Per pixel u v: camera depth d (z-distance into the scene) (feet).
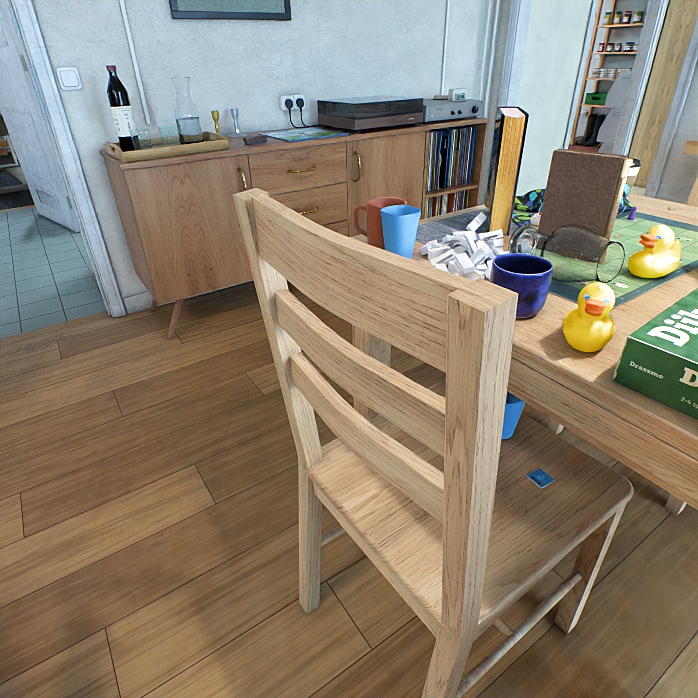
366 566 3.832
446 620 1.964
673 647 3.240
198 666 3.220
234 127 7.470
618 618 3.422
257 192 1.915
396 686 3.090
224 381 6.086
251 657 3.263
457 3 8.736
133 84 6.466
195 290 6.764
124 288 7.591
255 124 7.633
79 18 5.843
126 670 3.206
